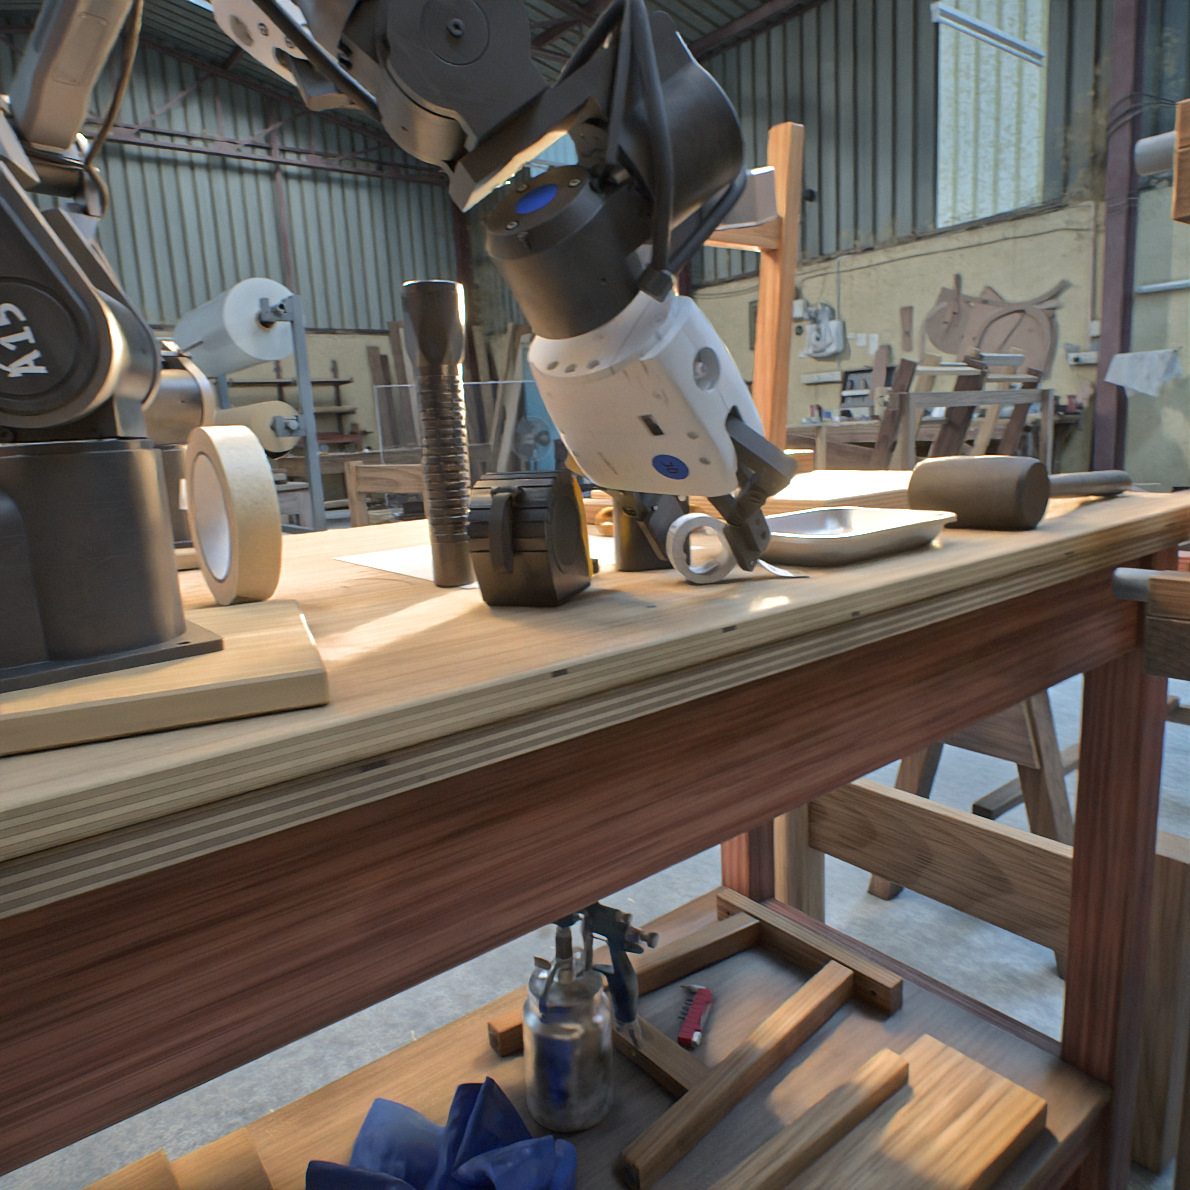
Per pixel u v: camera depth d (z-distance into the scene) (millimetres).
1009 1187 824
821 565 564
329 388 12428
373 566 669
